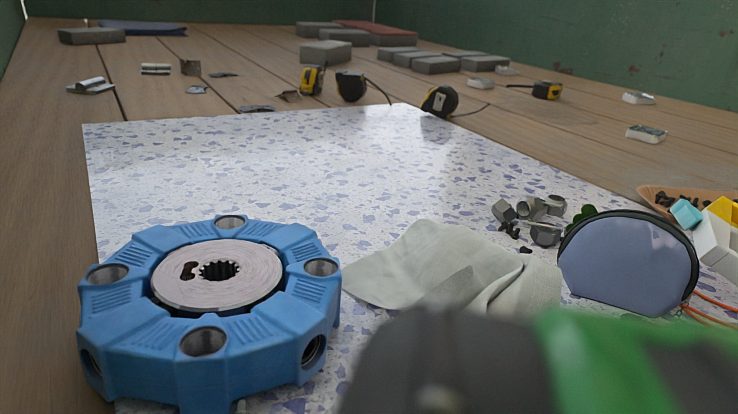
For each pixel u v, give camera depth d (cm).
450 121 106.0
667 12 143.1
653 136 99.5
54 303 42.0
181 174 68.3
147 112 95.1
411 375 7.3
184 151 76.6
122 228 53.7
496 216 62.0
